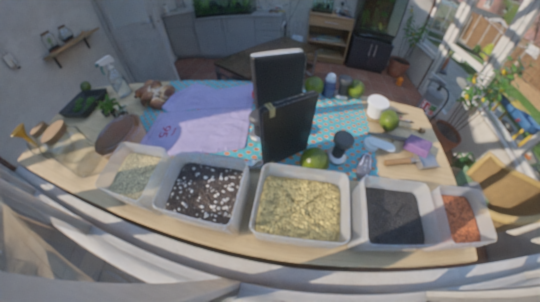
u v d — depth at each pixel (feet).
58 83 3.492
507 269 1.438
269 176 1.251
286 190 1.195
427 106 4.532
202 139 1.698
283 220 1.070
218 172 1.268
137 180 1.211
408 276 1.700
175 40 8.389
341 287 1.715
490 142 3.637
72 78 3.936
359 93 1.959
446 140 4.460
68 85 3.857
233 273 1.827
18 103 2.401
